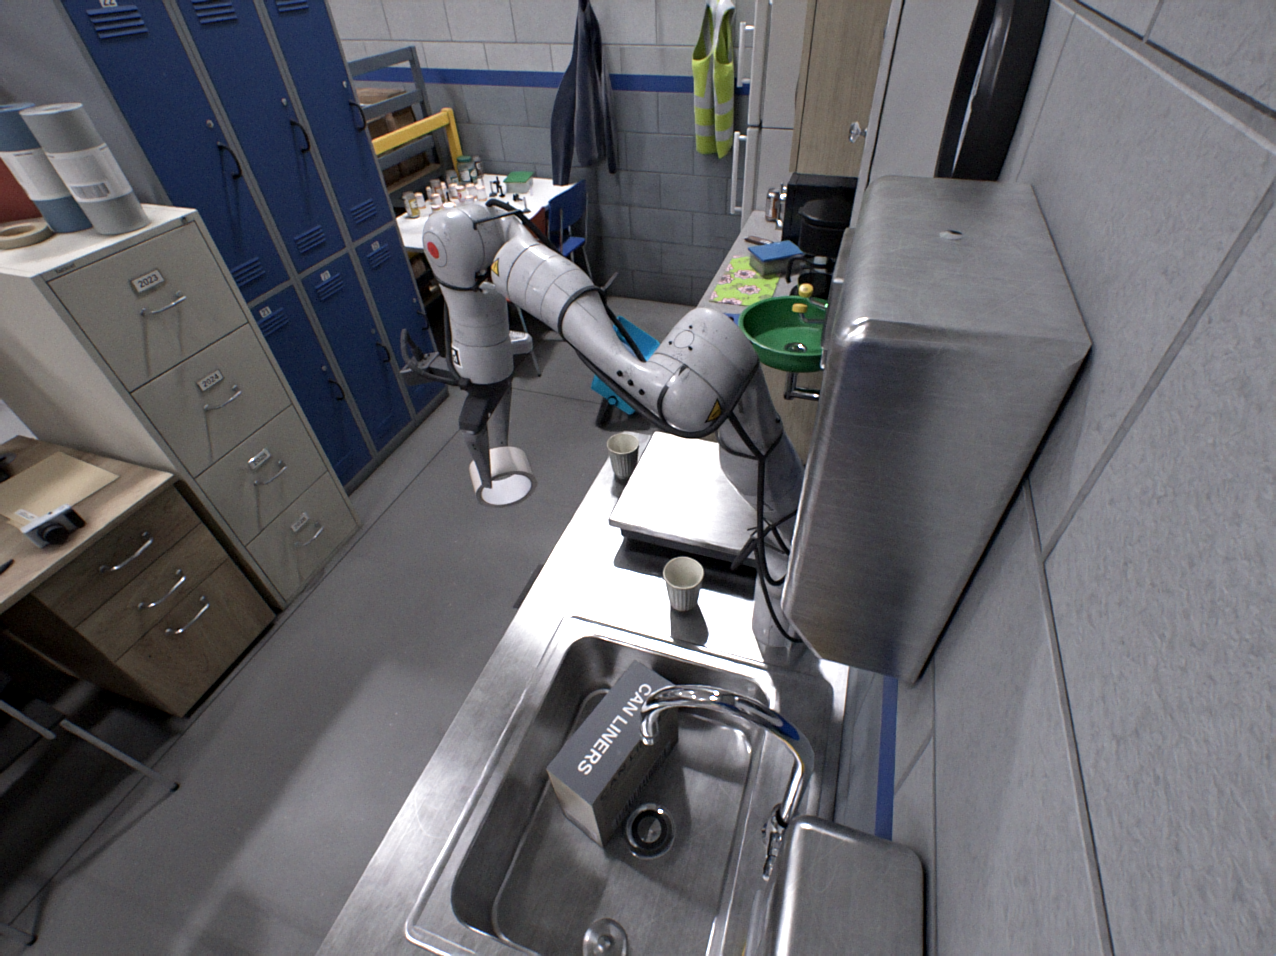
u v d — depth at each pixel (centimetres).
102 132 168.2
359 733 192.6
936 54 93.0
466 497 271.5
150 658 181.2
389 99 326.9
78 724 197.2
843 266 84.4
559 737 112.2
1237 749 16.6
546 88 340.5
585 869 99.2
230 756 188.3
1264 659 16.3
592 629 113.0
